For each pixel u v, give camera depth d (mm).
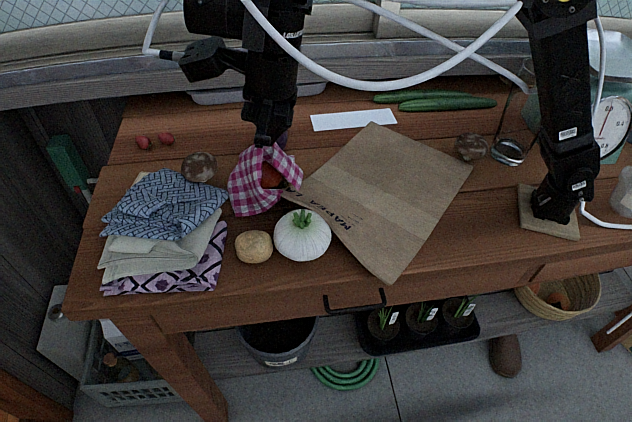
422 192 604
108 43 633
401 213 574
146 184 580
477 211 589
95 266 502
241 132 702
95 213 563
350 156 659
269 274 503
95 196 586
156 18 396
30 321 937
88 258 510
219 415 1004
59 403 1007
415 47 699
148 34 403
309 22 668
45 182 1080
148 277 474
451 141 702
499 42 713
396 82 302
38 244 1017
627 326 1105
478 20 677
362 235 529
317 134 704
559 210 540
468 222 573
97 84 642
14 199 925
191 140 683
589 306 1008
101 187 600
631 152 706
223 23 354
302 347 877
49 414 977
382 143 685
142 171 626
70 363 1011
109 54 632
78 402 1086
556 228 555
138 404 1084
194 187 580
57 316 970
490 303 1124
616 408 1105
